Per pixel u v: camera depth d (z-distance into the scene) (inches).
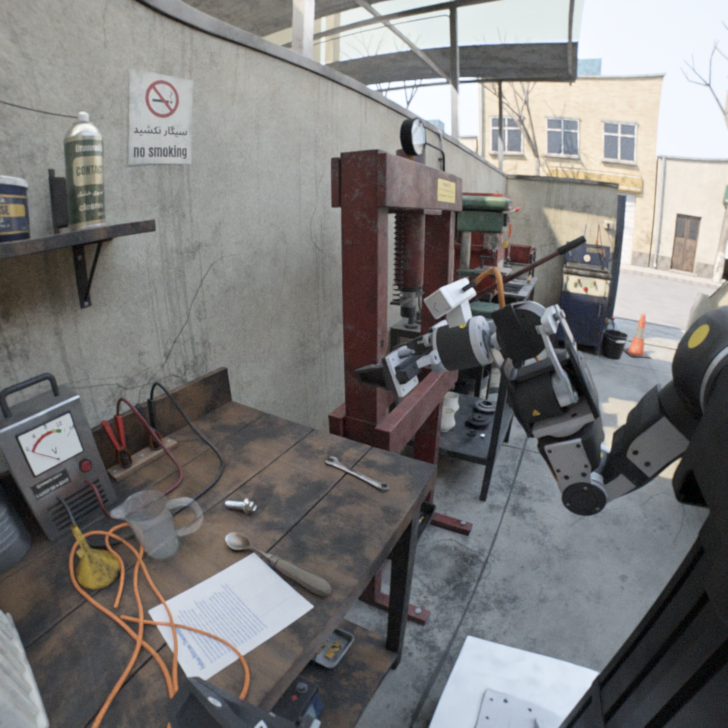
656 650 9.20
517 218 156.91
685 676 8.22
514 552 55.56
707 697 8.11
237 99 30.49
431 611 46.19
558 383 15.33
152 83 22.47
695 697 8.29
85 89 18.47
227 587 16.58
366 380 18.41
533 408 15.76
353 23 92.08
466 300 16.91
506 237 162.10
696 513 55.98
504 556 55.00
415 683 35.35
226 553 18.83
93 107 19.29
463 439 71.41
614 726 10.35
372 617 45.54
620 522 58.11
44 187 18.06
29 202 17.46
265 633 14.21
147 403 26.58
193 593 15.85
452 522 61.44
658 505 60.18
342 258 32.24
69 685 10.77
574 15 81.14
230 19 90.72
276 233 39.86
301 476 25.79
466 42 109.94
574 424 15.25
